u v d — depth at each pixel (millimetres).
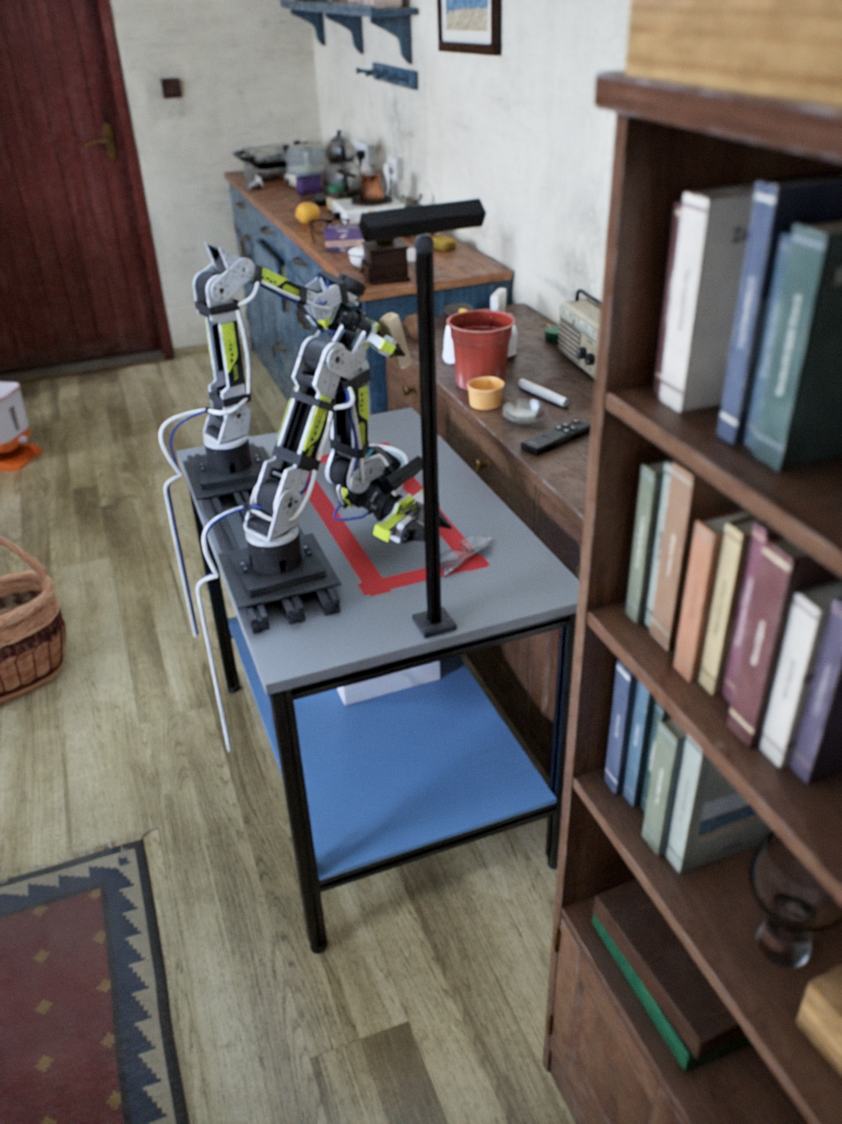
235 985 1824
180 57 4127
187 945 1902
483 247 3039
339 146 3603
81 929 1937
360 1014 1764
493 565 1730
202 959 1874
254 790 2255
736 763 885
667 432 861
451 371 2375
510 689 2362
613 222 861
